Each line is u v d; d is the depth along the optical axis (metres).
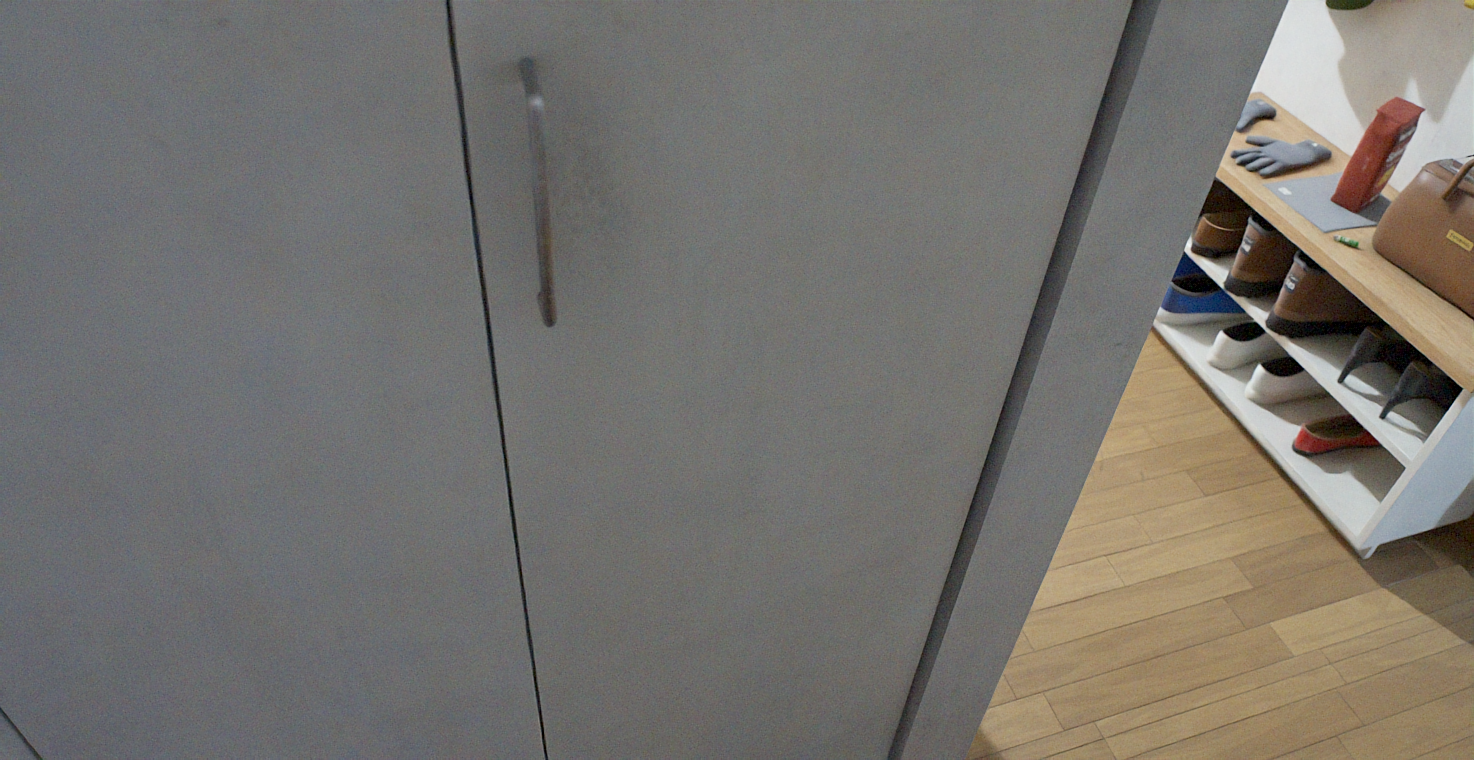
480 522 0.791
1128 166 0.751
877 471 0.917
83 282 0.558
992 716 1.554
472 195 0.626
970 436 0.929
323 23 0.512
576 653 0.951
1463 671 1.673
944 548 1.042
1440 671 1.671
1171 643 1.677
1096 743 1.531
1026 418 0.919
